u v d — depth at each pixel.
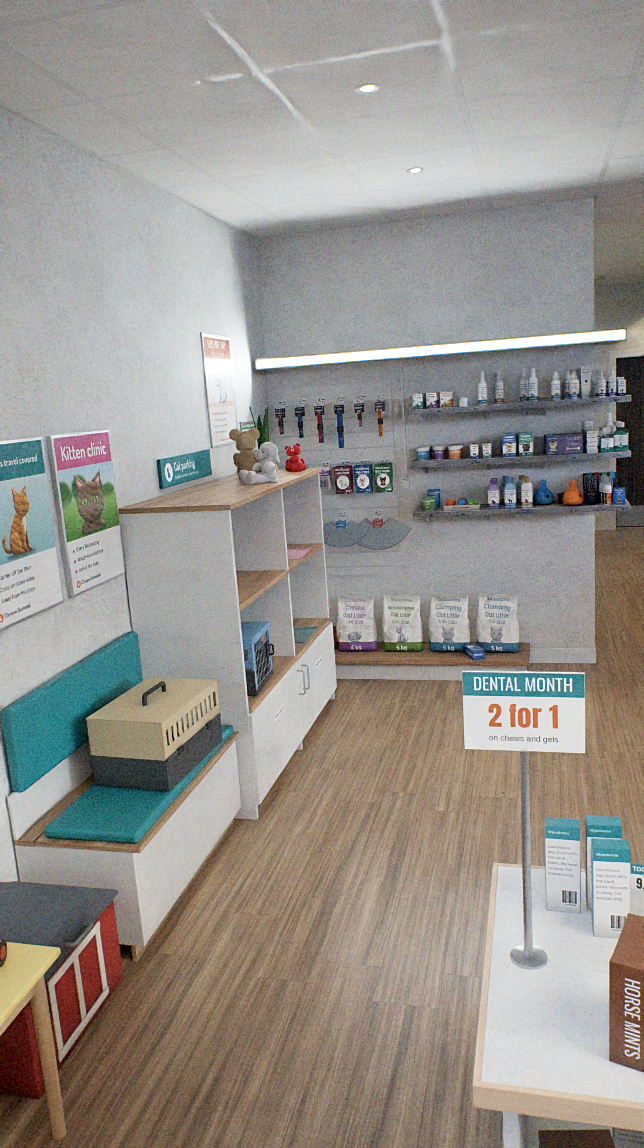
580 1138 1.660
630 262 7.943
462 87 2.991
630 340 9.801
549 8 2.408
